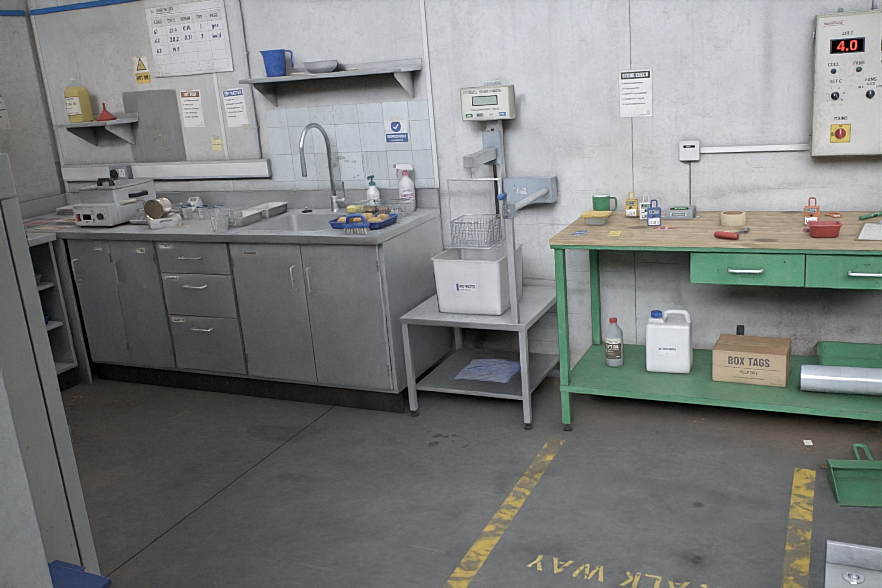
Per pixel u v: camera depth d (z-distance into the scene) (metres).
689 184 3.830
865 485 3.104
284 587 2.794
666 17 3.672
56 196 5.378
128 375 4.821
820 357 3.539
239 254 4.165
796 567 2.674
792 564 2.690
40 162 5.298
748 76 3.602
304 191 4.666
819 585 2.579
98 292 4.654
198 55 4.734
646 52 3.747
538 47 3.940
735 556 2.757
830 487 3.120
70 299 4.730
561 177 4.071
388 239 3.879
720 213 3.748
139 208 4.692
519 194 4.057
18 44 5.122
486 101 3.940
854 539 2.794
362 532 3.083
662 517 3.017
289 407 4.283
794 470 3.261
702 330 3.994
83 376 4.867
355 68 4.279
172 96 4.900
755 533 2.874
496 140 4.023
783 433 3.565
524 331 3.676
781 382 3.488
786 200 3.678
